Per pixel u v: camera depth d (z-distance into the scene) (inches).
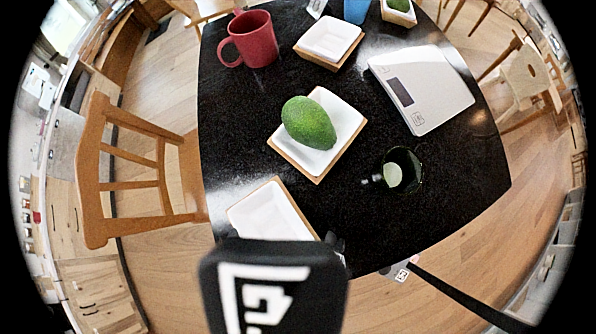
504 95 39.69
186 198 24.11
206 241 40.13
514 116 37.46
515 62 17.63
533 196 29.46
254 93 13.15
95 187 10.05
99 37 42.07
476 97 11.50
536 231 25.13
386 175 10.29
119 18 53.83
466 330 24.20
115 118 13.78
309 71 13.13
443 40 13.08
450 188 10.41
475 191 10.03
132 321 26.54
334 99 10.50
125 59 56.61
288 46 13.87
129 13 50.81
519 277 22.79
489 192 9.77
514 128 29.46
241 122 12.75
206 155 12.52
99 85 38.29
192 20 33.87
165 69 54.16
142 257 40.36
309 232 9.10
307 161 10.22
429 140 11.26
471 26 48.39
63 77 18.35
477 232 33.12
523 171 32.92
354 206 10.96
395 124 11.73
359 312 33.31
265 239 2.84
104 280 25.51
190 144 25.77
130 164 47.31
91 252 25.41
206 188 12.03
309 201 11.27
